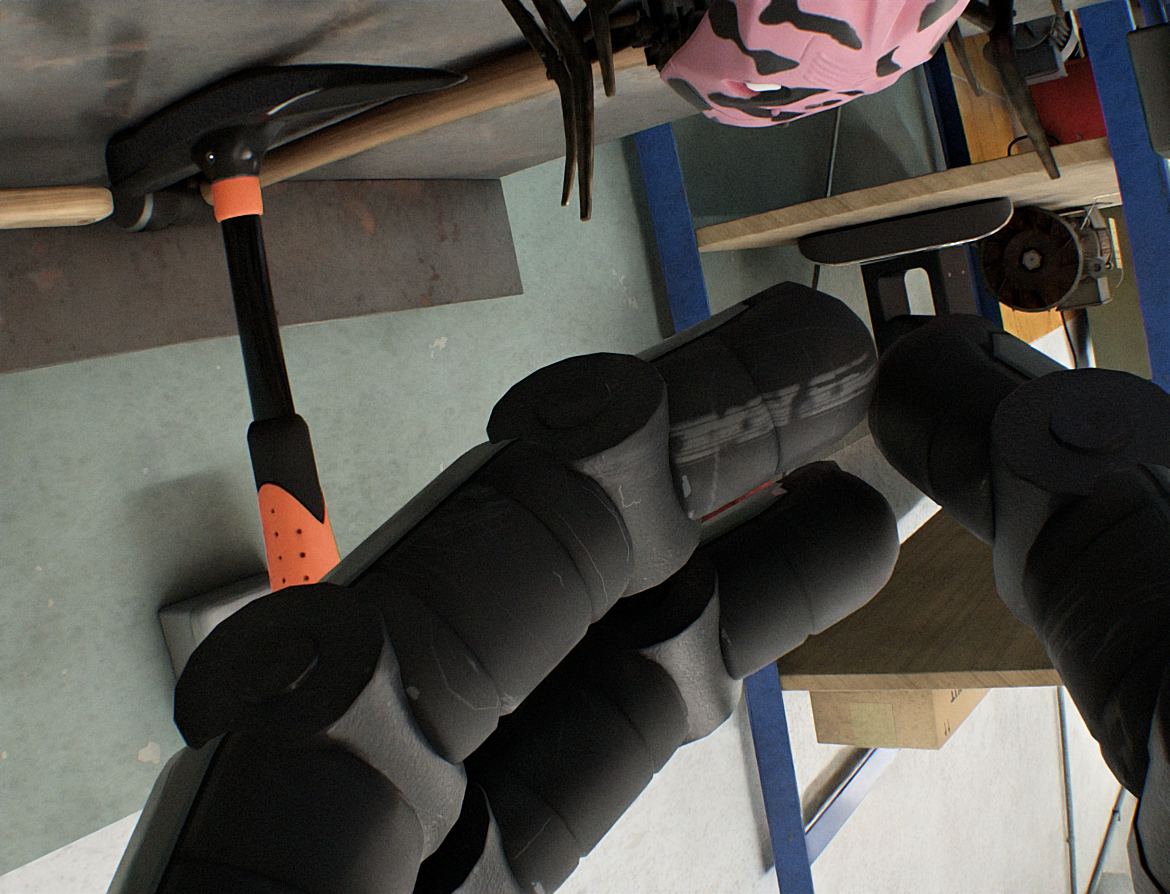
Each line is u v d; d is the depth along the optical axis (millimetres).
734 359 94
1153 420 86
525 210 868
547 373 98
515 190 860
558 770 92
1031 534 88
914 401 102
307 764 67
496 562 81
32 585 498
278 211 616
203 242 570
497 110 570
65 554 516
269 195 612
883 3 222
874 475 1428
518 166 759
